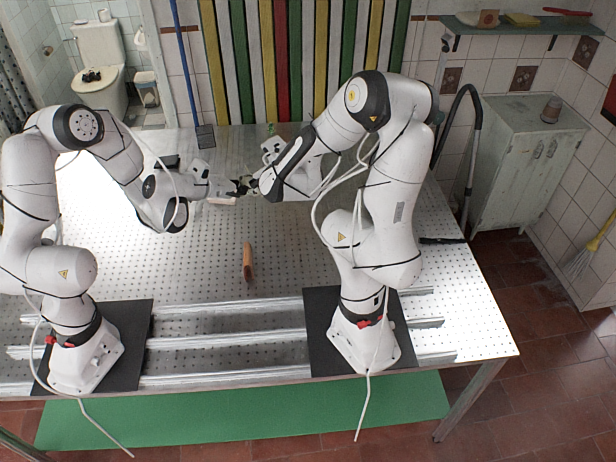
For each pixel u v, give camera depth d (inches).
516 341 83.28
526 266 97.58
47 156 33.11
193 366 43.54
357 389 67.01
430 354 44.12
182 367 43.42
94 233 57.29
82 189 64.14
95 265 35.04
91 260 34.58
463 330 46.96
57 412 62.93
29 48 114.02
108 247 55.44
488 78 84.84
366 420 63.42
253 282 51.62
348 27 72.11
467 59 81.05
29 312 47.75
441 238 56.40
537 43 80.41
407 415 63.96
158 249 55.31
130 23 137.00
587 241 84.29
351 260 35.55
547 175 88.21
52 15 129.63
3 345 44.48
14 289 32.97
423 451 68.30
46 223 33.32
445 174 102.85
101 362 40.80
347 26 71.95
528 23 70.33
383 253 33.68
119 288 50.62
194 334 46.29
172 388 41.75
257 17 68.68
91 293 50.17
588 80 78.71
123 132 39.34
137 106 150.43
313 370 42.37
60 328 37.60
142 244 55.92
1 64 114.42
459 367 79.31
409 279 33.86
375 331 41.59
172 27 67.94
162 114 146.11
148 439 60.68
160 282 51.40
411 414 64.07
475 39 78.10
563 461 66.49
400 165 30.89
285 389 66.90
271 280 51.99
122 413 63.35
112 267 52.98
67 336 38.49
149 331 46.43
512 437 69.68
